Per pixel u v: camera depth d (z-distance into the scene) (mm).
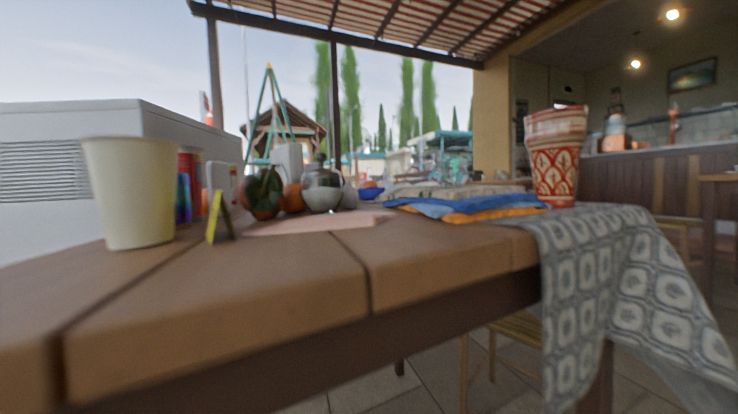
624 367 971
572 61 5105
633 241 301
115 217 224
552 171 341
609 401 343
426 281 169
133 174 226
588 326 244
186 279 145
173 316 109
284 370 161
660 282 299
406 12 3071
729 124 3937
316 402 887
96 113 706
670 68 4505
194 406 140
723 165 2734
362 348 185
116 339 101
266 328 126
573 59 5017
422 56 3776
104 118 708
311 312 136
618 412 792
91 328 99
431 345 214
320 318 138
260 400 155
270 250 202
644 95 4845
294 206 463
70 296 129
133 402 128
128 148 221
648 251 306
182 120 880
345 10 2977
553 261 220
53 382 95
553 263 220
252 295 124
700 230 2906
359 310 148
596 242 251
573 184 337
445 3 2981
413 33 3529
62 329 100
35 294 134
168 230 257
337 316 142
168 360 109
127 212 226
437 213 297
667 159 3133
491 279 244
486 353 870
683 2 3449
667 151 3126
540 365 1003
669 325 290
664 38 4386
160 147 242
